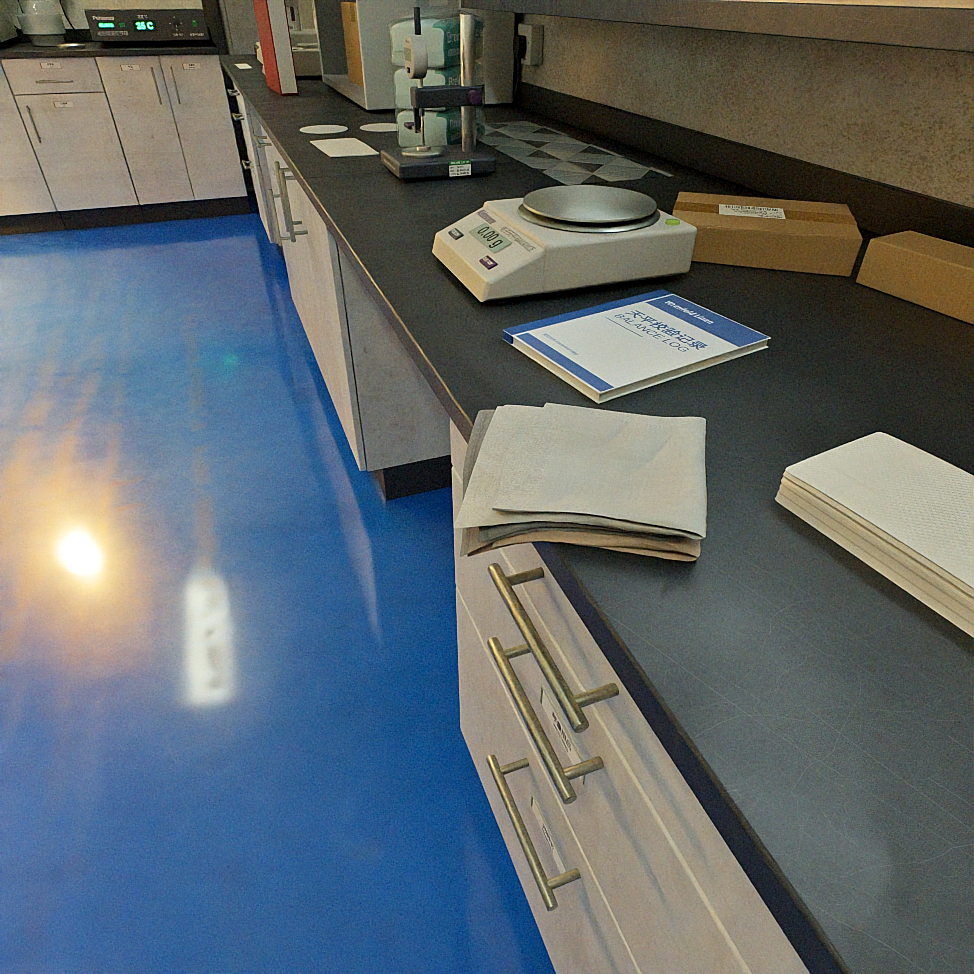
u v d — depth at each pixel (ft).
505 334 2.104
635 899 1.749
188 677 4.438
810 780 0.952
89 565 5.285
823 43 3.153
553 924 2.657
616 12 3.306
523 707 1.877
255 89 7.043
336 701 4.295
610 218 2.355
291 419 7.068
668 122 4.316
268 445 6.668
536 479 1.454
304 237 5.801
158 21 11.170
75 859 3.518
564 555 1.324
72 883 3.424
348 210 3.326
